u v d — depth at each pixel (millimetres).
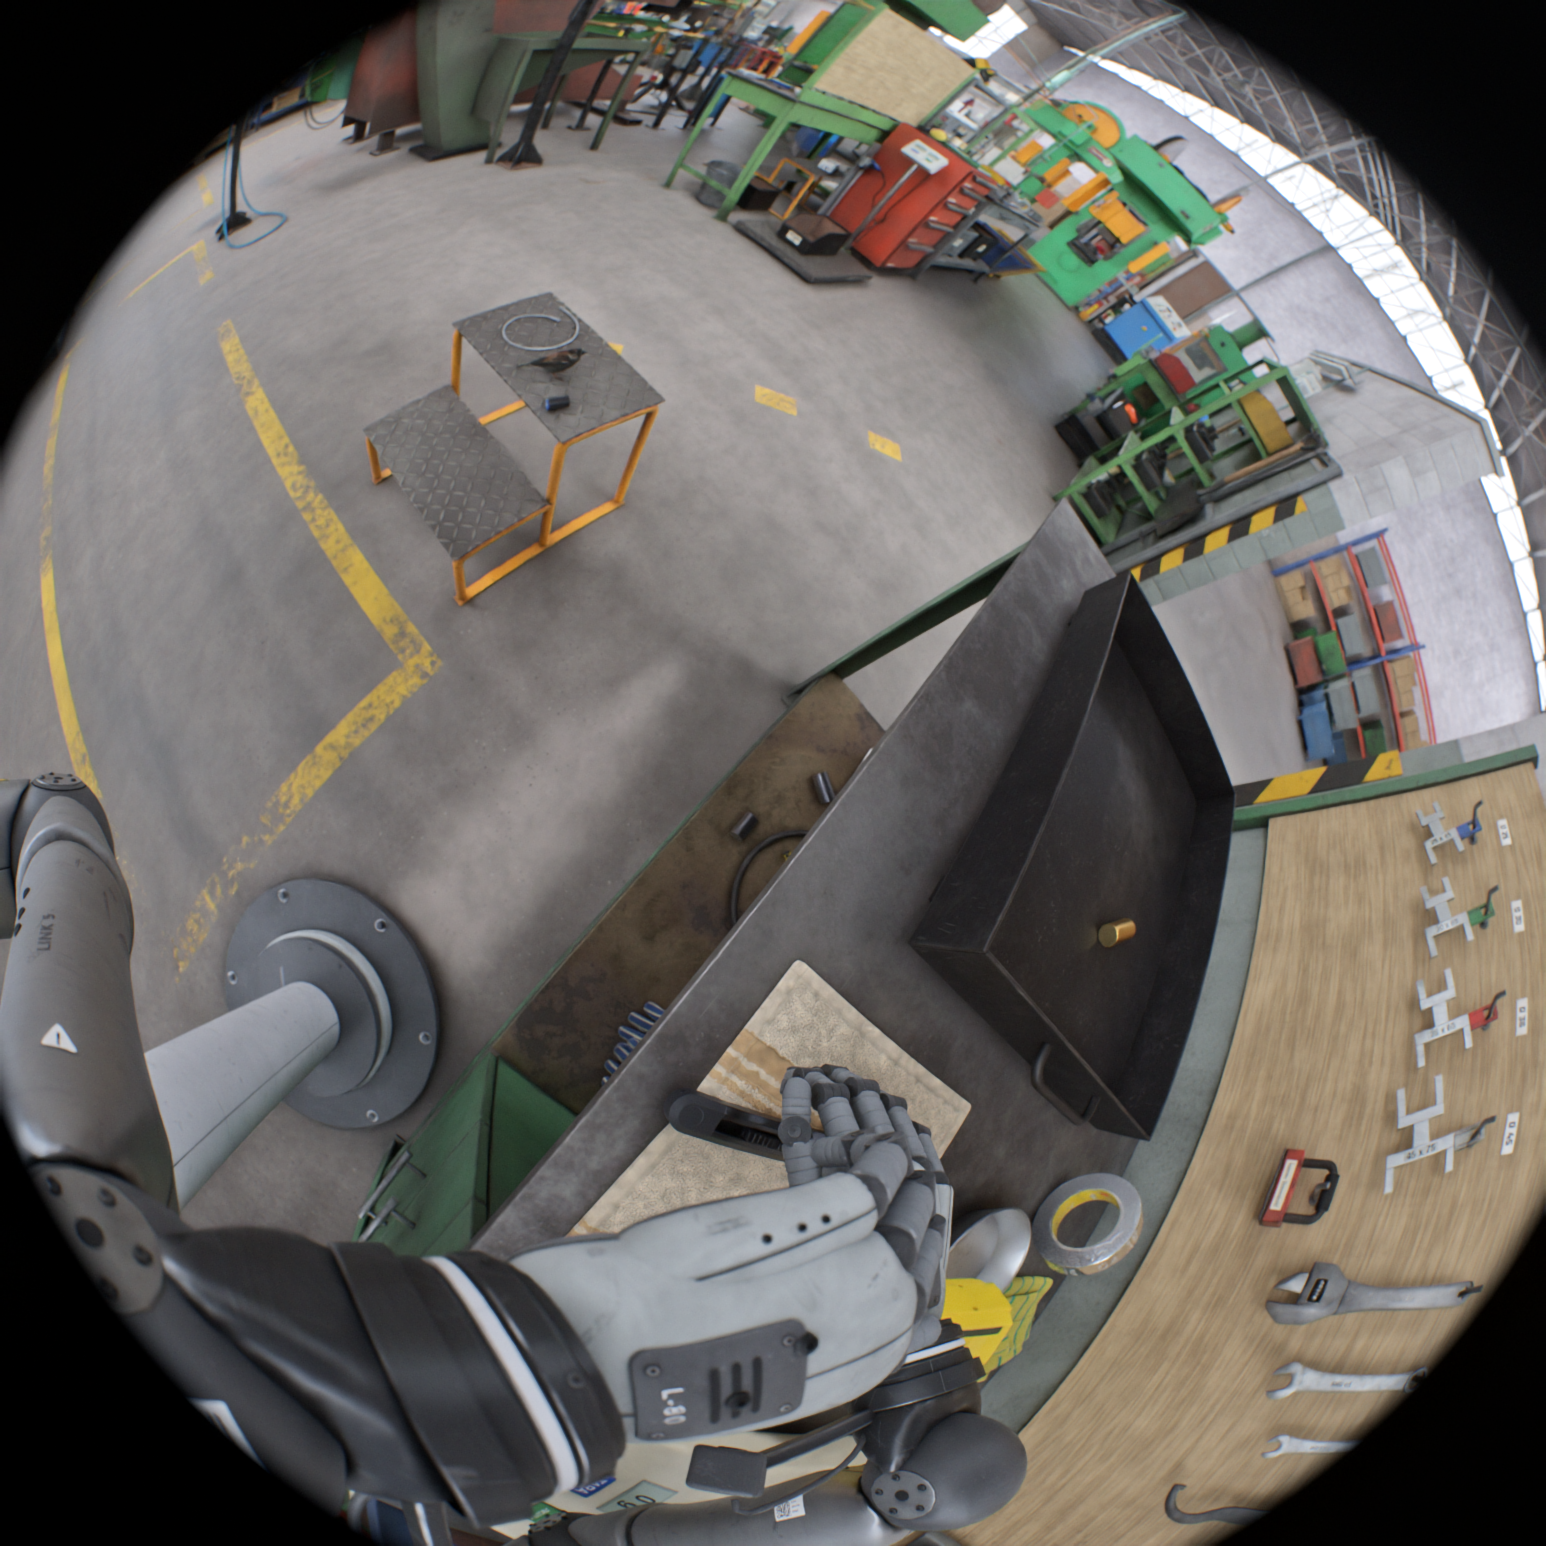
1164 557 1912
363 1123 713
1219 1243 324
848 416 1804
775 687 1431
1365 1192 208
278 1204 536
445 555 1043
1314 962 491
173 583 615
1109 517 2603
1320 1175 280
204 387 570
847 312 2007
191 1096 210
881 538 1741
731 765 1332
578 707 1167
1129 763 587
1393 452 817
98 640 447
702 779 1289
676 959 1005
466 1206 340
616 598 1250
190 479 610
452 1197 375
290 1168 597
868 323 2066
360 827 880
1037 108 2942
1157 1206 446
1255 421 1479
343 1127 685
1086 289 4390
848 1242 96
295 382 787
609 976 936
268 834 758
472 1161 423
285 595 818
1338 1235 199
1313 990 466
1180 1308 287
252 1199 493
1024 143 4521
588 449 1264
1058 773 387
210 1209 388
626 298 1403
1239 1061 498
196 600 666
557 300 849
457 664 1037
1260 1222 285
